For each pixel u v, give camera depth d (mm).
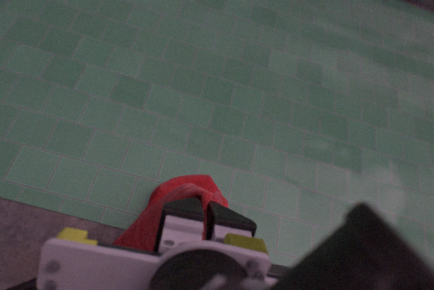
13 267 367
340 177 509
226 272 165
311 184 492
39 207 399
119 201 422
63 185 416
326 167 511
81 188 419
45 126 445
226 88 538
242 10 627
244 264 183
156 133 475
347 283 85
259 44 597
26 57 485
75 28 526
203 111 509
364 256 86
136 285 182
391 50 669
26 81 468
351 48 646
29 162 419
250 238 199
